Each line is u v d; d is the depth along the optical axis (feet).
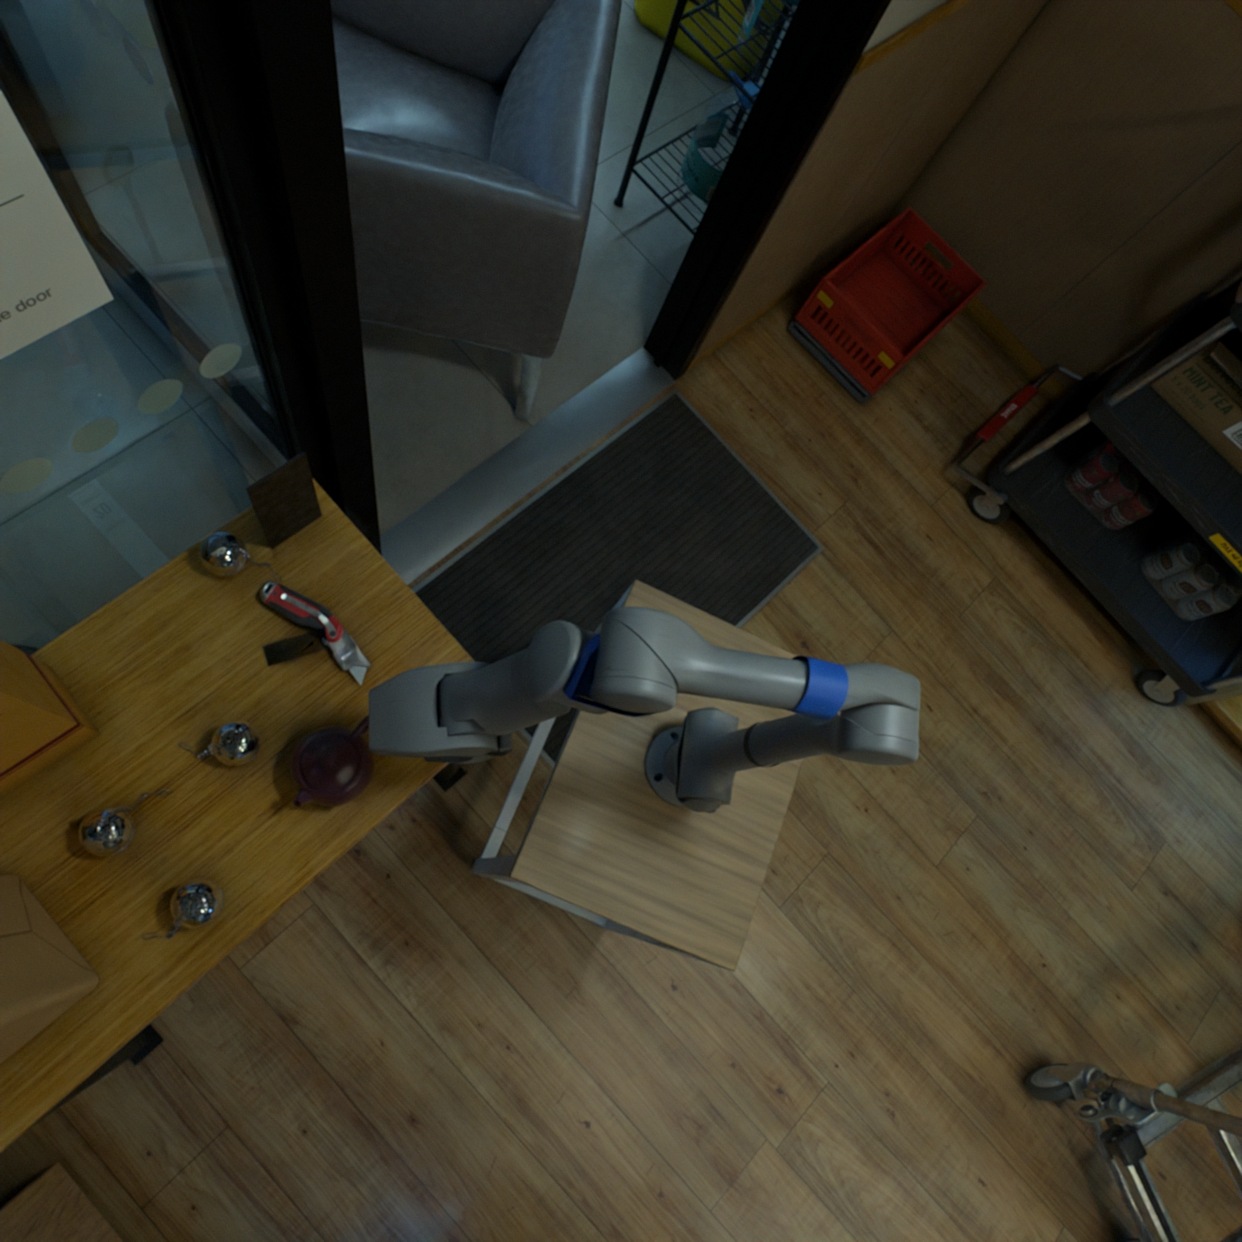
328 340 3.002
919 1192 6.010
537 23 5.509
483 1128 5.506
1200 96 5.908
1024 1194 6.173
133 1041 4.990
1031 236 7.380
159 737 3.124
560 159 4.867
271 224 2.492
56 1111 5.028
